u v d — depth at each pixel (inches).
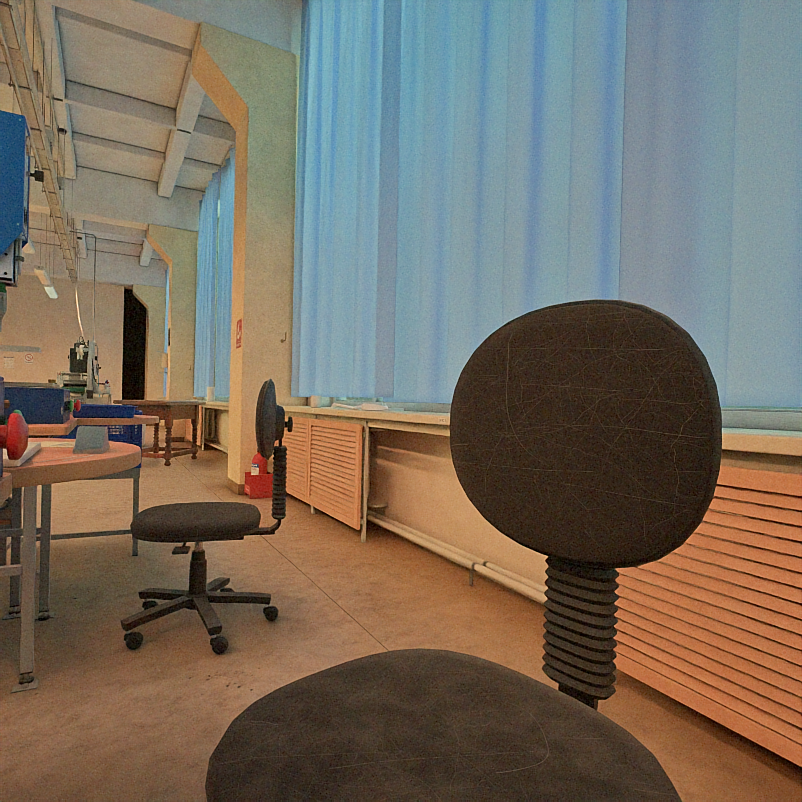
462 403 32.11
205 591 76.73
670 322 24.20
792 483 45.79
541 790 19.88
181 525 68.71
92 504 160.20
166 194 382.02
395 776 20.39
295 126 190.09
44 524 77.15
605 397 25.47
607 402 25.36
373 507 136.39
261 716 24.26
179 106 273.56
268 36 186.82
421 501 123.29
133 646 68.76
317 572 102.24
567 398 27.09
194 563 75.73
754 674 48.31
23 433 17.66
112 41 233.33
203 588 76.32
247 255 182.82
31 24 209.65
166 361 399.86
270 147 185.93
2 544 99.51
